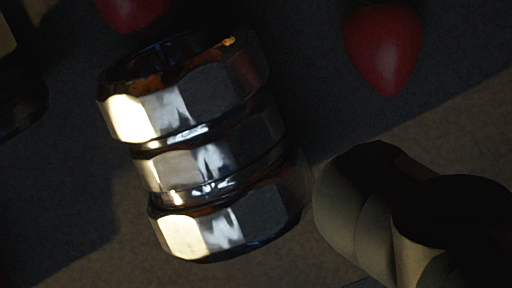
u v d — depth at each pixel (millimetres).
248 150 334
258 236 337
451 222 138
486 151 368
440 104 365
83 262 403
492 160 369
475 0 351
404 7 338
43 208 397
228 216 333
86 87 379
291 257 391
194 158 330
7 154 392
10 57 375
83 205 395
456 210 140
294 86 369
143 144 337
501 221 137
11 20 374
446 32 356
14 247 405
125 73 357
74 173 391
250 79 331
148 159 336
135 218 394
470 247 133
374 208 147
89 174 390
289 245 390
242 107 334
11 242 404
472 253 132
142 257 399
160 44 363
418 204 142
